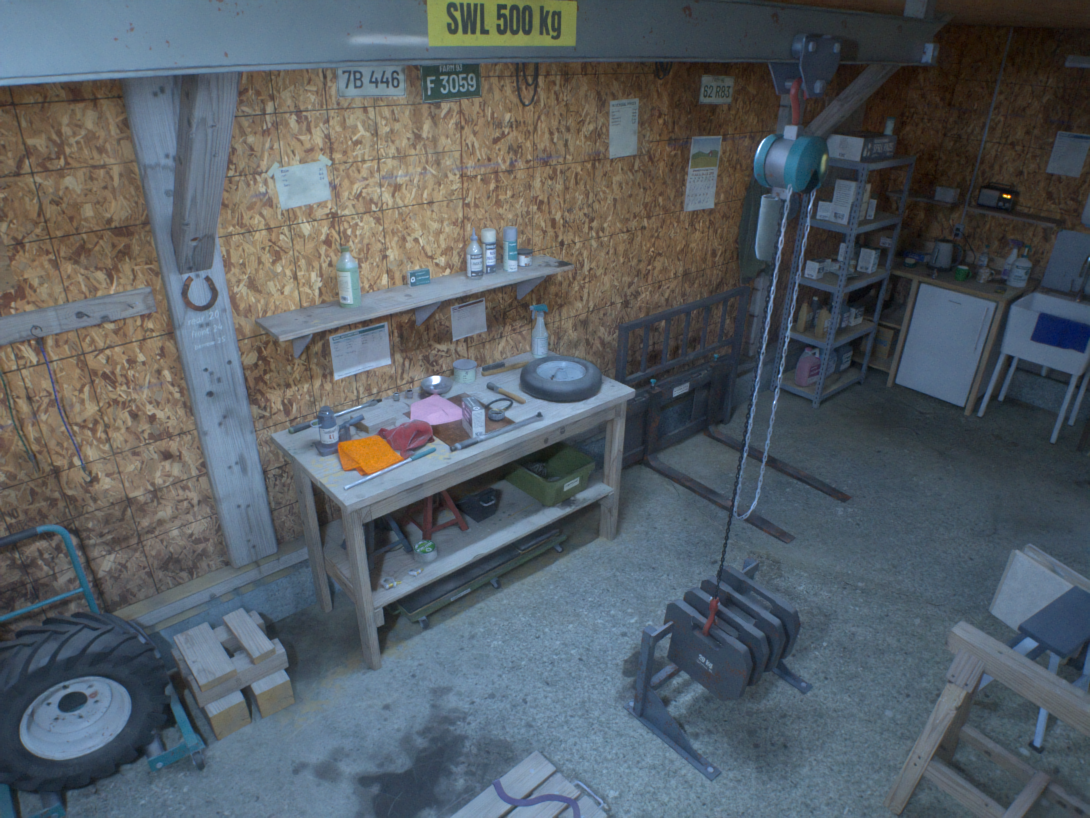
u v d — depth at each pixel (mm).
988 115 5053
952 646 2279
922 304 5175
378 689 2946
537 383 3285
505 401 3300
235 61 899
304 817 2441
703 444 4741
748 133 4341
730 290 4445
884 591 3493
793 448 4708
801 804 2503
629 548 3783
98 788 2504
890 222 4870
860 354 5785
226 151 2067
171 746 2673
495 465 3032
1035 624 2588
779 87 1706
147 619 2887
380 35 1007
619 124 3636
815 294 5645
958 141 5264
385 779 2581
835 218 4701
